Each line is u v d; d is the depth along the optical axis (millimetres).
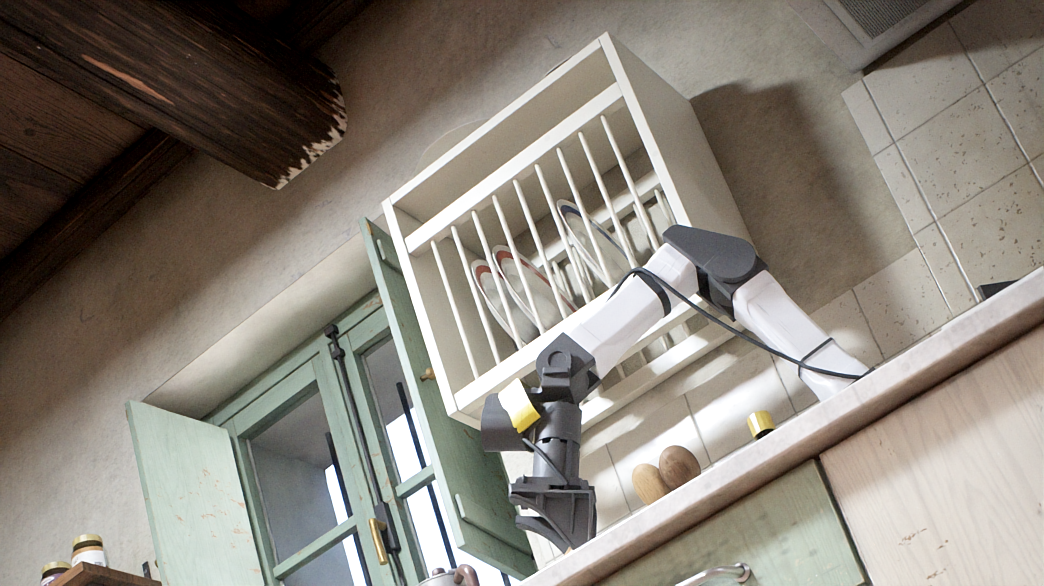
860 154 2317
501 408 1968
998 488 1490
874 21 2230
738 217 2400
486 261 2503
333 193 2977
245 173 3020
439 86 2867
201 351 3112
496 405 1978
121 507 3165
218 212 3168
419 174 2497
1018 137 2159
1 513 3405
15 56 2888
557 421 1941
